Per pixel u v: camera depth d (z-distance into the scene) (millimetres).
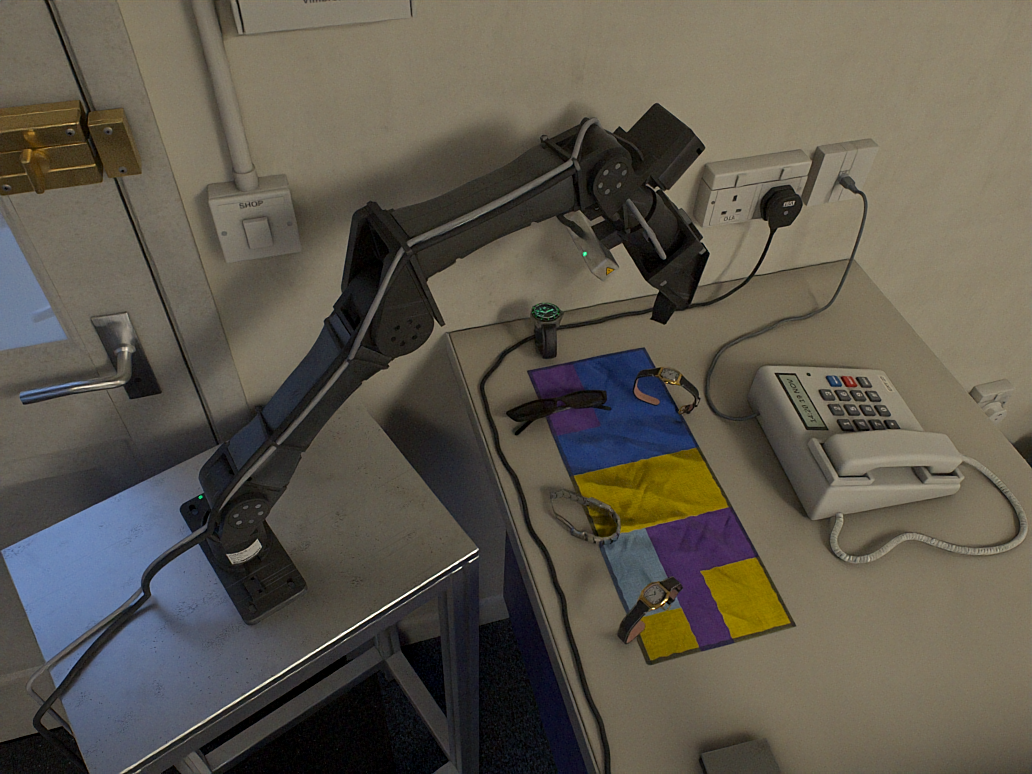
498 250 1117
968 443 1100
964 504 1036
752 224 1225
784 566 968
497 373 1148
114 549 968
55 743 888
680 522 1001
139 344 1053
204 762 1513
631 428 1092
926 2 1026
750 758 810
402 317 789
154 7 774
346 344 771
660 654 891
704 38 971
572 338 1198
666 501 1020
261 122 887
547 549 970
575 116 998
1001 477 1066
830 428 1027
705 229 1204
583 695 860
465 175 1013
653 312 1035
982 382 1799
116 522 992
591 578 948
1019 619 936
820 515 996
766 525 1004
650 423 1099
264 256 970
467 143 981
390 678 1791
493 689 1820
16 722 1659
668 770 815
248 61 836
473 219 745
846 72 1069
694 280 992
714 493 1030
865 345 1213
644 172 840
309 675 928
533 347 1183
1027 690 882
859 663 894
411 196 1013
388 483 1044
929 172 1255
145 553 966
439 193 1022
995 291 1550
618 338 1202
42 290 976
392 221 773
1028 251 1485
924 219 1334
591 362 1167
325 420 857
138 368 1081
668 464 1056
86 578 943
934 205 1315
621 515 1004
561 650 891
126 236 942
